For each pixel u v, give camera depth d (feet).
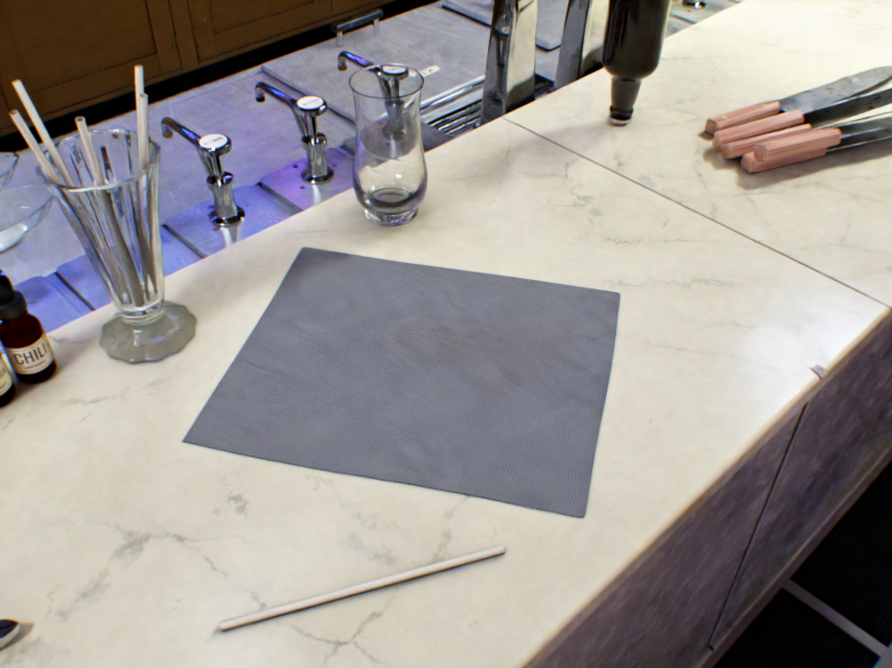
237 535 2.076
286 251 2.907
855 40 4.208
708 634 4.119
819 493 4.381
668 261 2.891
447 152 3.391
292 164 3.675
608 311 2.692
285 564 2.019
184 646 1.867
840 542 4.806
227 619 1.914
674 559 2.902
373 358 2.525
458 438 2.303
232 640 1.878
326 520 2.111
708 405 2.408
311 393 2.419
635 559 2.058
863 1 4.572
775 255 2.922
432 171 3.288
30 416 2.349
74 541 2.059
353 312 2.674
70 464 2.229
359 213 3.077
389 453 2.262
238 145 4.377
